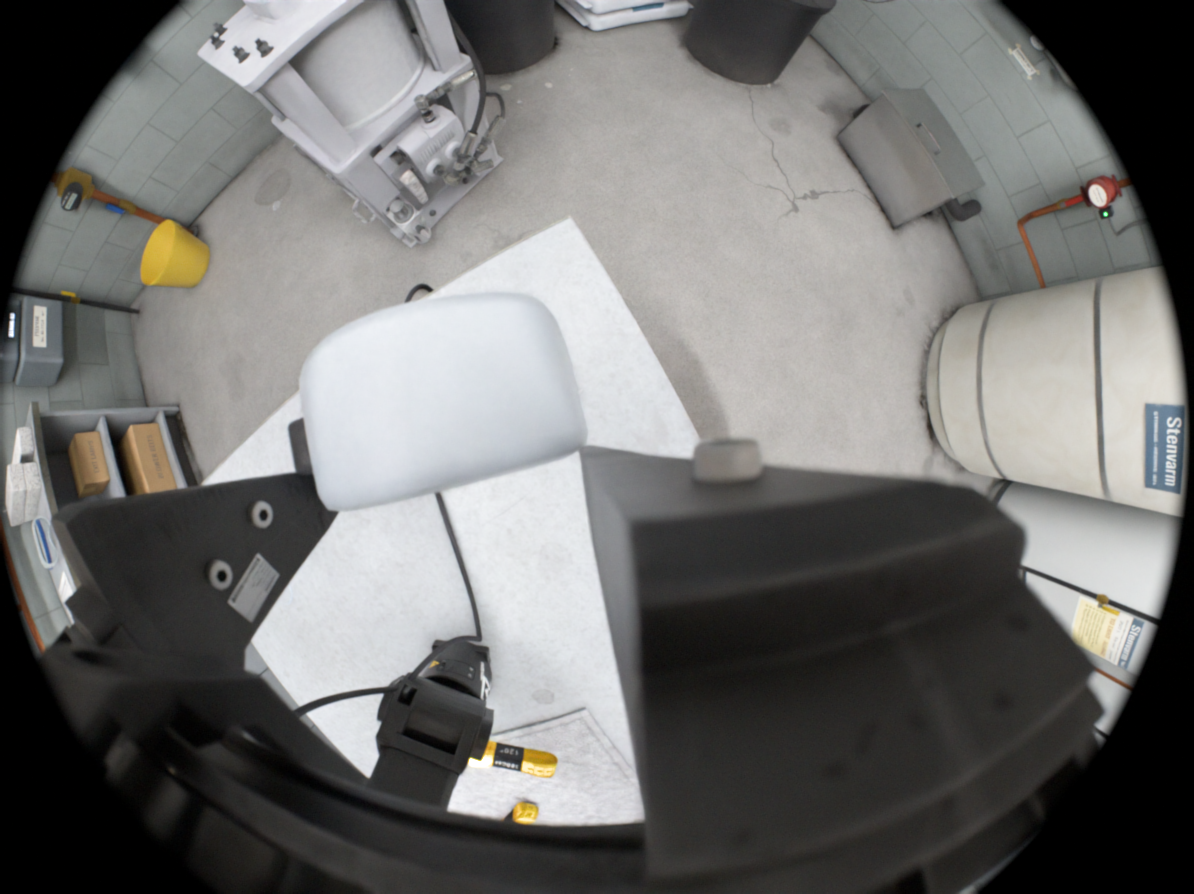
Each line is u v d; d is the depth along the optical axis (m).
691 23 0.968
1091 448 0.487
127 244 0.789
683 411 0.323
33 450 0.328
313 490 0.089
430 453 0.064
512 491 0.321
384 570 0.322
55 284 0.490
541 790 0.344
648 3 0.952
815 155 1.159
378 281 1.139
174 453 1.032
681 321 1.189
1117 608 0.370
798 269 1.191
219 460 1.150
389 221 0.969
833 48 1.069
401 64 0.551
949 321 1.196
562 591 0.329
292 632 0.323
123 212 0.602
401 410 0.063
